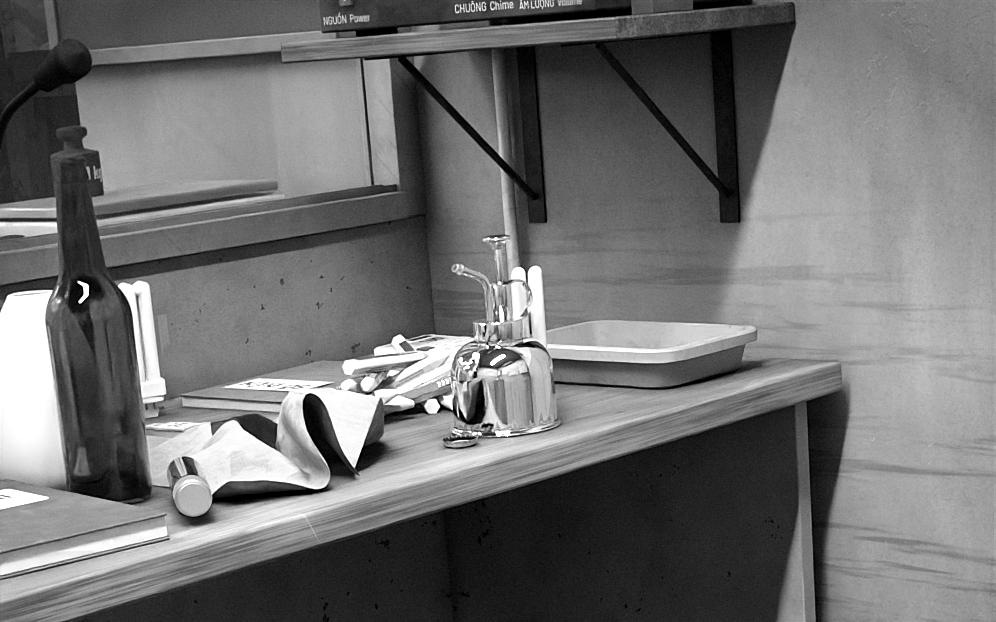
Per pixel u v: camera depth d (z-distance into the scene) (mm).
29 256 2138
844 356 2202
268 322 2385
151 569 1579
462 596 2565
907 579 2215
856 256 2164
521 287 1984
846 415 2217
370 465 1845
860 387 2198
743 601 2286
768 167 2208
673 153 2283
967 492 2144
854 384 2202
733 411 2059
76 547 1581
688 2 2046
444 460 1841
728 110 2220
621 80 2305
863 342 2183
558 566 2450
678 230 2303
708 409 2031
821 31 2129
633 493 2351
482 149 2458
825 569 2280
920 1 2051
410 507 1763
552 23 2003
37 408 1796
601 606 2421
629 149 2320
